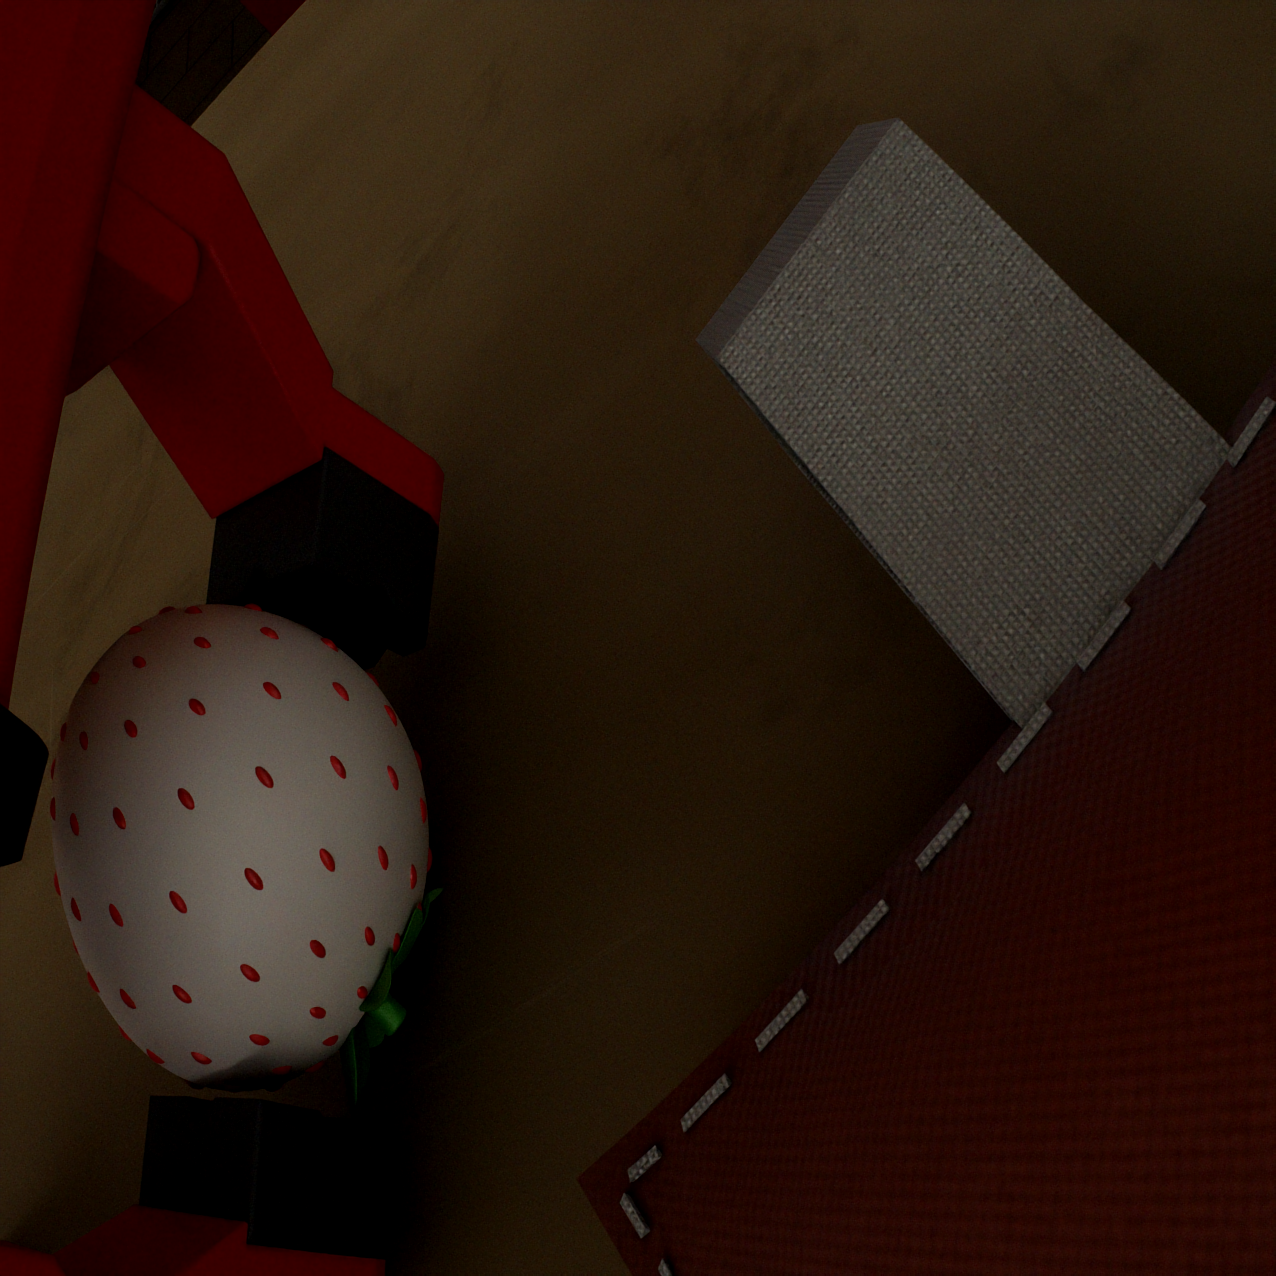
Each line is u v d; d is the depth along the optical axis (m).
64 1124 0.151
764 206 0.132
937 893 0.077
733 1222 0.078
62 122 0.087
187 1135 0.105
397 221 0.169
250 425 0.117
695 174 0.139
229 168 0.110
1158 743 0.063
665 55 0.149
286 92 0.201
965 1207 0.060
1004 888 0.070
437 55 0.178
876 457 0.089
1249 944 0.052
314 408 0.116
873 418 0.089
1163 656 0.069
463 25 0.176
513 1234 0.110
